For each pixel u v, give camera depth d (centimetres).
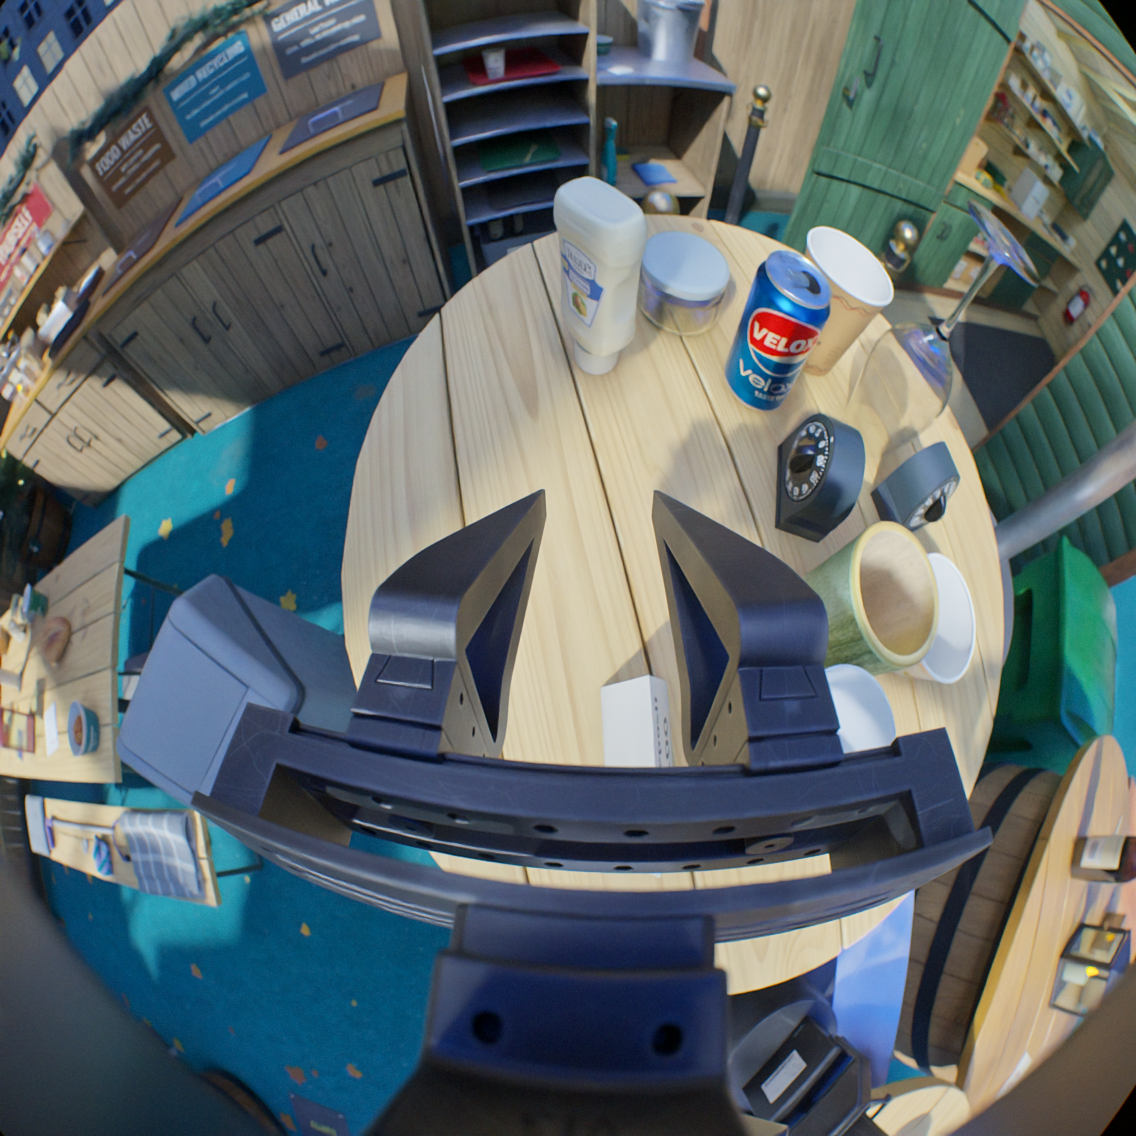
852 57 58.2
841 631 21.0
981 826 42.8
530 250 41.6
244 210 93.1
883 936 29.5
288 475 158.3
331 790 6.8
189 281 102.5
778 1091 17.6
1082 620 46.6
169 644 52.7
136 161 70.4
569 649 29.9
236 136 92.9
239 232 98.9
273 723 7.0
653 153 150.1
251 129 93.9
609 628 30.1
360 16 73.9
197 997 93.7
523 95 117.8
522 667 29.8
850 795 5.4
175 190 94.8
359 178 103.4
